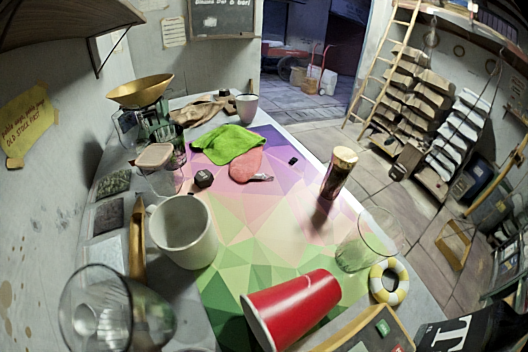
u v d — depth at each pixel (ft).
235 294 0.738
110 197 1.104
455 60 3.995
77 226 0.886
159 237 0.714
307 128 7.645
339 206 1.137
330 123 8.245
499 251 2.415
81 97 1.145
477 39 2.247
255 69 4.734
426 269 3.073
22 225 0.386
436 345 0.319
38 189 0.564
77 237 0.848
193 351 0.429
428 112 5.139
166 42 3.191
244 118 1.835
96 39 1.317
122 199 1.088
